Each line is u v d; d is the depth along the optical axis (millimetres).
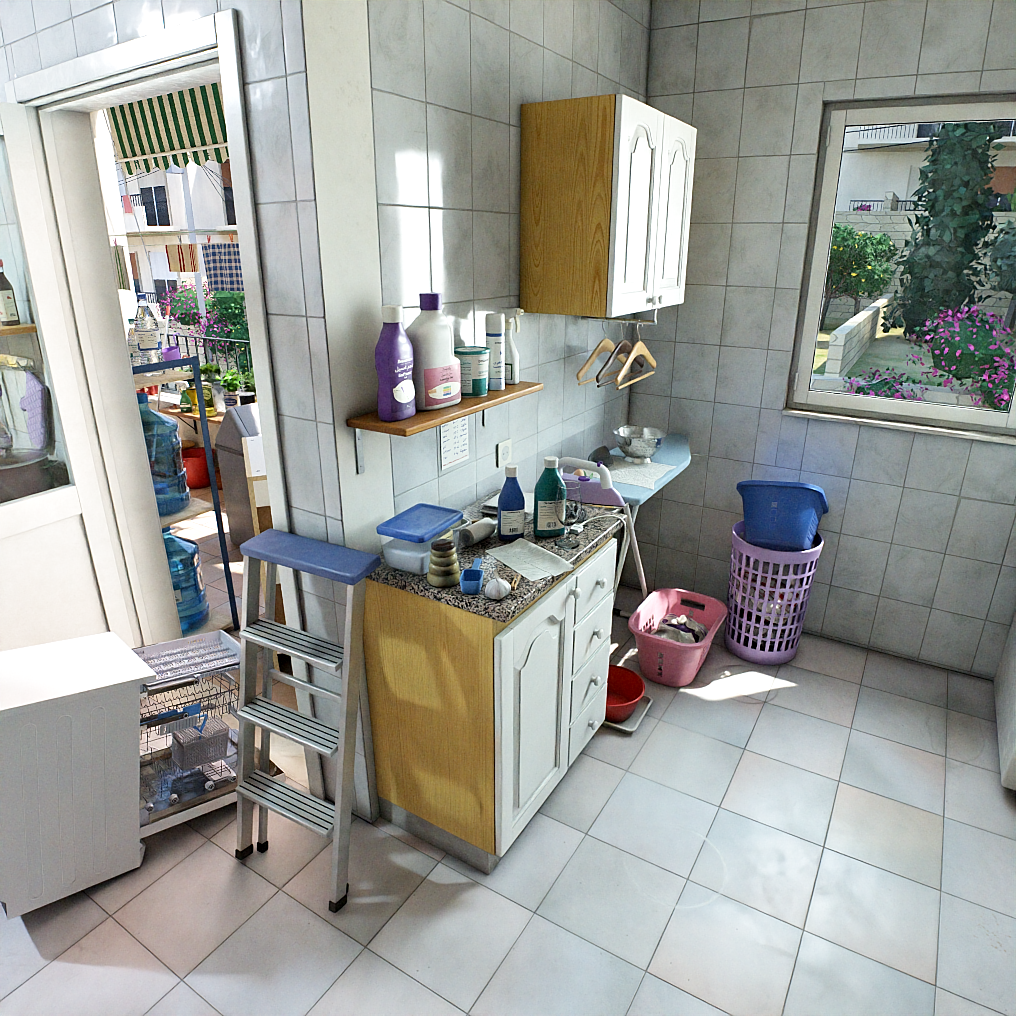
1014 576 2602
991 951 1661
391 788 2033
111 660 1852
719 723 2536
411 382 1663
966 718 2536
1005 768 2141
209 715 2573
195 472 4930
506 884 1888
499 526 1935
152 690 1844
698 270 2897
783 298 2753
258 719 1799
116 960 1653
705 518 3224
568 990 1604
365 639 1878
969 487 2598
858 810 2124
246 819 1926
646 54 2715
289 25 1357
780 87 2524
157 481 5148
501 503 1905
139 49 1589
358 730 1971
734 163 2693
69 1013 1523
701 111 2696
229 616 3271
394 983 1619
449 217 1860
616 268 2057
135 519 2522
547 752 2004
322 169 1461
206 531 4249
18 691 1631
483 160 1938
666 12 2646
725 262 2829
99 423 2329
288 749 2403
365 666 1920
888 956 1663
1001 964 1627
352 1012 1551
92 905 1797
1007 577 2617
